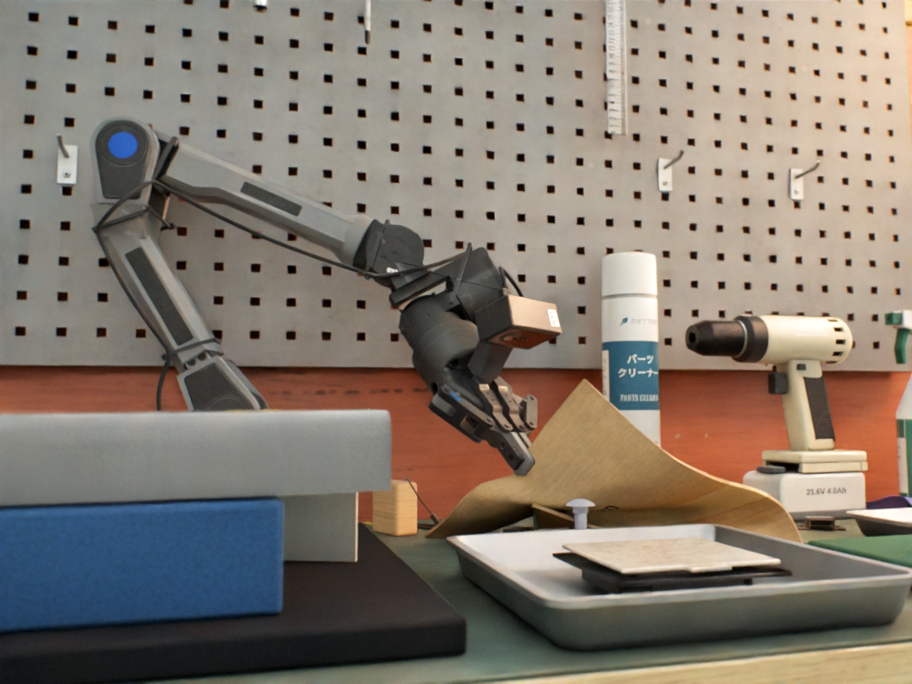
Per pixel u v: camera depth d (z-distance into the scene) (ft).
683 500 2.578
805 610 1.616
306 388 3.350
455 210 3.574
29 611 1.407
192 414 1.568
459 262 2.995
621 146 3.683
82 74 3.117
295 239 3.385
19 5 3.078
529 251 3.530
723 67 3.853
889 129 4.074
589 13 3.693
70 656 1.325
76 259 3.061
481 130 3.516
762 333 3.275
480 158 3.505
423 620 1.483
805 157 3.932
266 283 3.233
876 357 3.947
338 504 2.067
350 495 2.062
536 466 2.604
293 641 1.416
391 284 3.039
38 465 1.456
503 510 2.627
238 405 2.790
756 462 3.860
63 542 1.429
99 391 3.148
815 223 3.918
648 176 3.707
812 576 1.977
